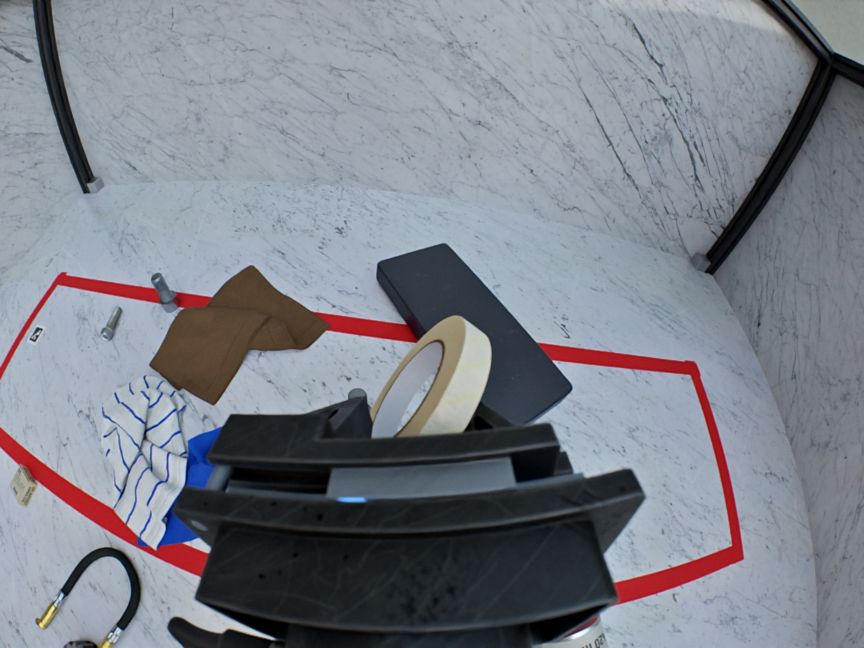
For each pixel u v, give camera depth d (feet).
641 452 1.264
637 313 1.851
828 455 0.994
